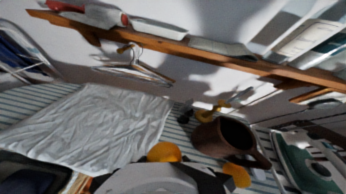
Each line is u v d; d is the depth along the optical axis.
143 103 0.447
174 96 0.742
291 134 0.381
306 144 0.342
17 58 0.586
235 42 0.357
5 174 0.388
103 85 0.483
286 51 0.266
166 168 0.090
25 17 0.440
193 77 0.542
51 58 0.652
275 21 0.290
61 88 0.431
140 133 0.342
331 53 0.255
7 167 0.402
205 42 0.304
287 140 0.379
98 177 0.107
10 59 0.593
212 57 0.274
